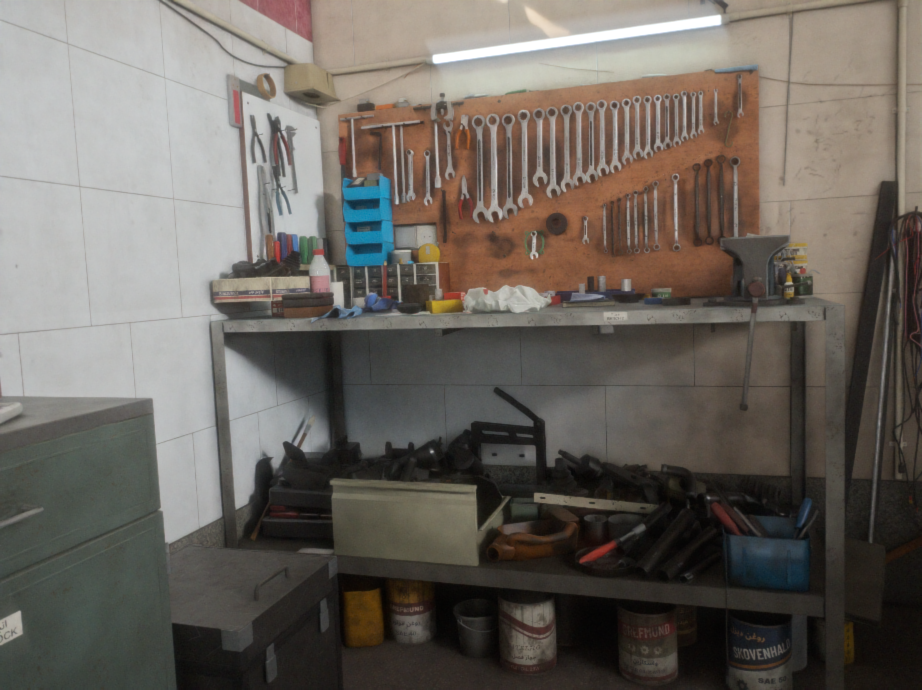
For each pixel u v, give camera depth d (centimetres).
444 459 266.6
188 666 146.0
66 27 175.5
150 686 134.5
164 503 204.9
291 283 227.0
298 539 232.9
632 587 191.4
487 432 278.8
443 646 224.9
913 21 224.9
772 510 220.6
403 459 261.2
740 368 249.3
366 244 276.2
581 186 256.8
